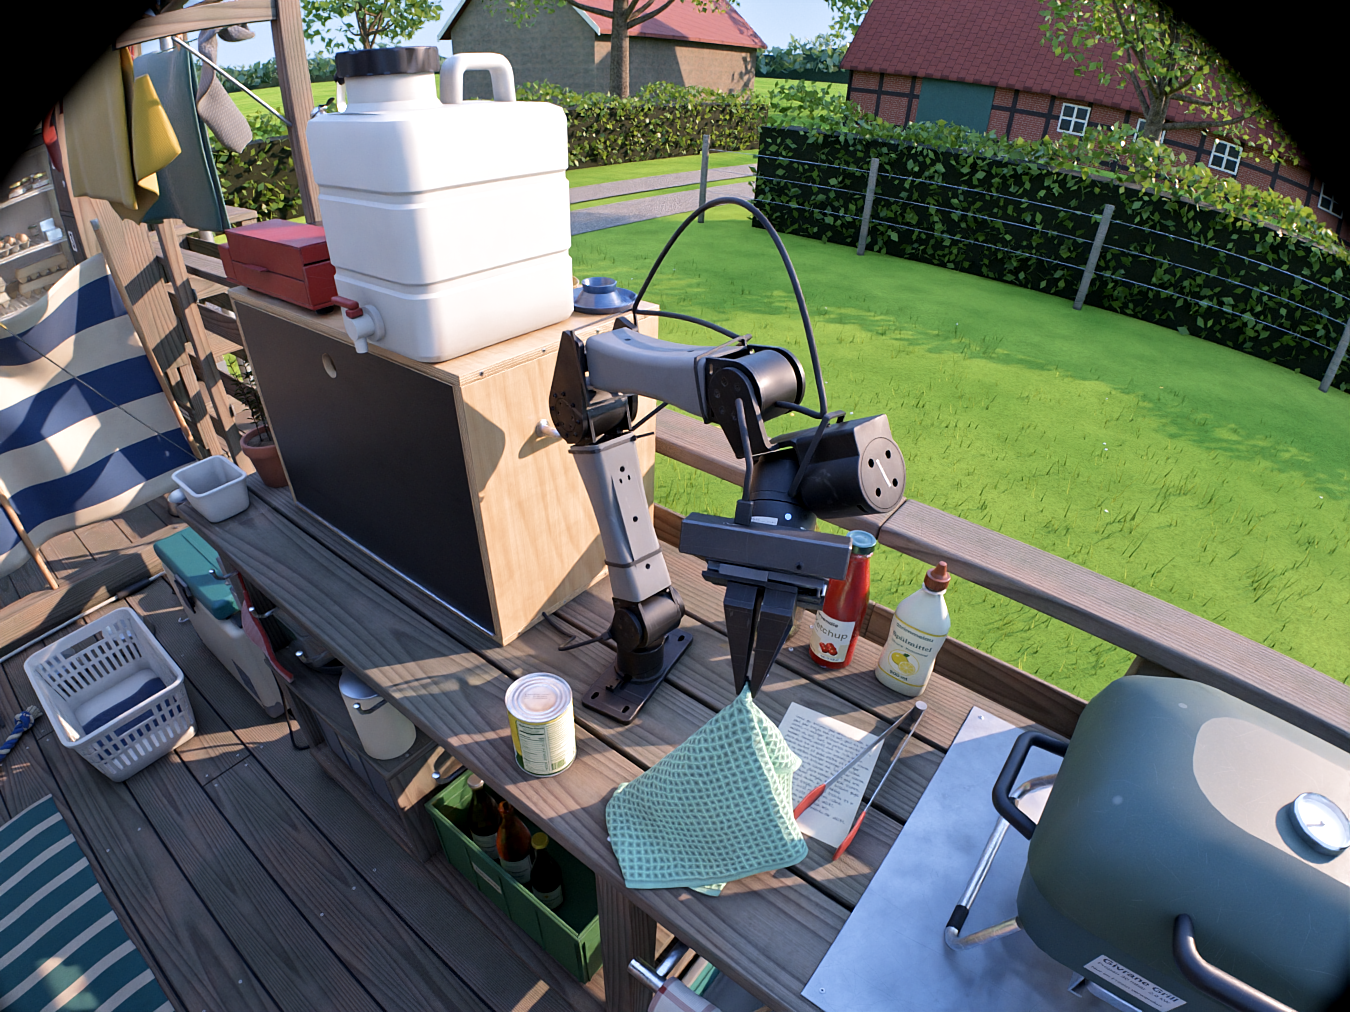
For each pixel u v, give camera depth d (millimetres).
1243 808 464
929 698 918
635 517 790
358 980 1361
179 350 2324
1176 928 436
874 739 861
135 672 1977
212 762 1758
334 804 1683
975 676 1041
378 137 584
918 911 686
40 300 1692
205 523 1190
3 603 2213
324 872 1541
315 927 1439
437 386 745
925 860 731
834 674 948
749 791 624
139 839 1565
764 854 663
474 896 1366
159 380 2123
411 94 609
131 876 1489
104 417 2098
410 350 722
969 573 864
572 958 1186
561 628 1004
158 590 2296
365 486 997
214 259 2022
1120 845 474
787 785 715
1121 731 553
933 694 924
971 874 718
